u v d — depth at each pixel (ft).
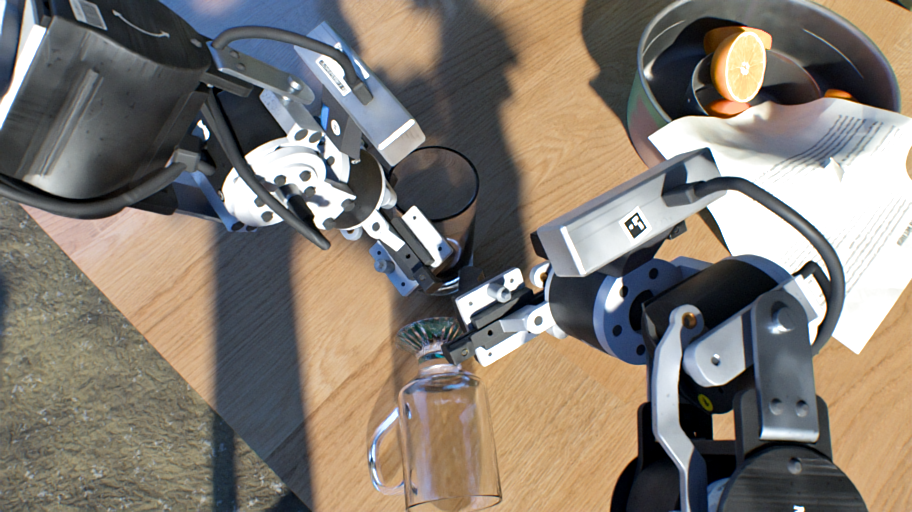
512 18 2.665
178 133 1.001
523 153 2.315
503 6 2.702
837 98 2.128
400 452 1.799
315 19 2.674
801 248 2.098
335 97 1.189
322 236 1.084
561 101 2.436
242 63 1.032
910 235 2.129
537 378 1.901
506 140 2.345
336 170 1.267
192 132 1.103
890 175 2.153
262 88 1.145
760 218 1.993
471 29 2.635
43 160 0.899
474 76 2.504
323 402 1.871
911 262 2.078
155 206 1.075
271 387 1.895
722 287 0.924
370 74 1.182
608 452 1.793
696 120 2.047
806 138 2.069
